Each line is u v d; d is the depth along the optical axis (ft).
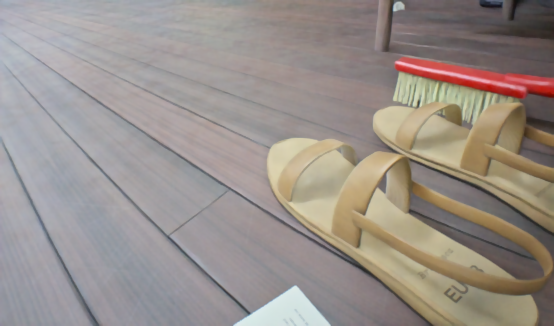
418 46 2.192
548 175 0.710
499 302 0.539
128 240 0.918
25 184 1.210
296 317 0.653
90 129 1.592
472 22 2.576
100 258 0.863
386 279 0.676
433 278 0.629
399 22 2.829
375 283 0.702
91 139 1.498
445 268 0.544
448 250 0.686
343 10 3.543
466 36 2.266
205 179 1.150
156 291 0.755
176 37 3.192
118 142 1.451
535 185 0.808
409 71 1.446
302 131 1.374
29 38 3.950
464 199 0.890
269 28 3.135
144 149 1.377
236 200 1.032
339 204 0.778
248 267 0.794
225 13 4.102
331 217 0.862
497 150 0.844
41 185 1.198
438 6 3.242
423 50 2.107
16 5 8.367
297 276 0.752
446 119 1.222
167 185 1.140
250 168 1.181
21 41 3.829
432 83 1.385
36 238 0.947
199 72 2.199
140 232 0.944
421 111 1.108
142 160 1.301
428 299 0.585
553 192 0.764
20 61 2.958
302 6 4.005
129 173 1.227
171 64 2.423
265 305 0.689
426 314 0.587
